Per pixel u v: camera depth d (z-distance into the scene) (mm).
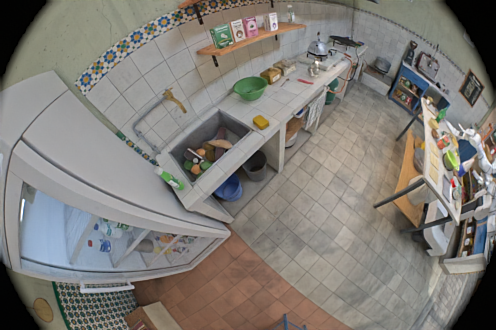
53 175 123
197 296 1137
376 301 699
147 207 467
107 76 405
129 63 452
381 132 1569
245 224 1437
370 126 1652
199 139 1041
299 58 1130
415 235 794
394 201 899
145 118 717
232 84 1022
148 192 565
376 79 1786
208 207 917
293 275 1114
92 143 342
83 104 380
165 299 1130
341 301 851
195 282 1218
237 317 979
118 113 568
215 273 1245
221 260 1304
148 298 1134
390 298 636
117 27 276
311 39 1208
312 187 1472
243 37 600
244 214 1494
